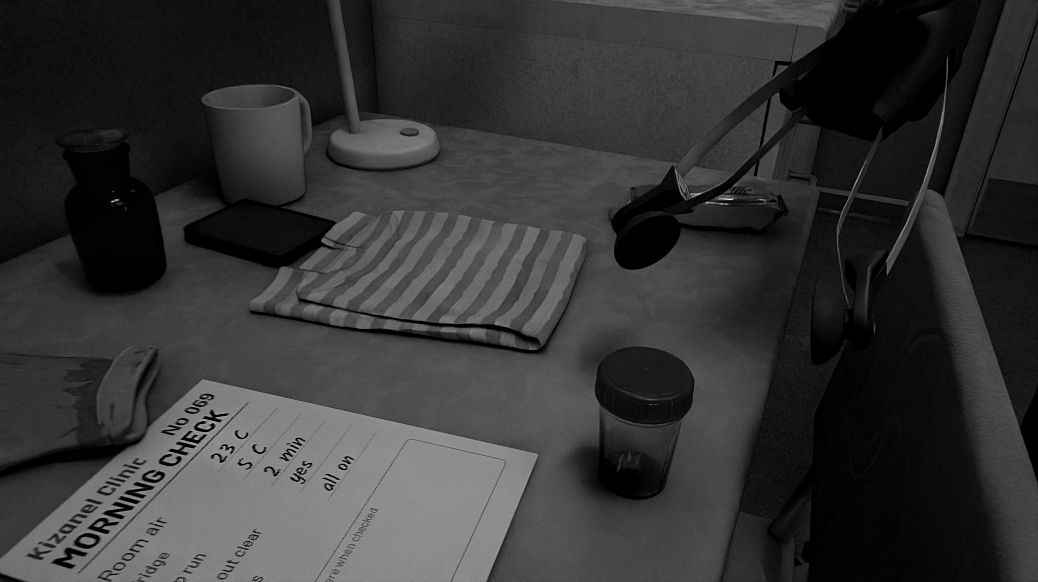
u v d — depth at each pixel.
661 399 0.352
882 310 0.527
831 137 2.484
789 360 1.808
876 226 2.495
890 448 0.415
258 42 0.805
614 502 0.386
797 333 1.913
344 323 0.517
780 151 0.889
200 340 0.502
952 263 0.440
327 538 0.357
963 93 2.280
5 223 0.597
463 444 0.416
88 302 0.540
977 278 2.196
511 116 0.960
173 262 0.595
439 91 0.986
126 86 0.670
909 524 0.352
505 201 0.718
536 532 0.367
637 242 0.436
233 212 0.653
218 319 0.525
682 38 0.835
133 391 0.418
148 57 0.684
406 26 0.964
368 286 0.553
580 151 0.845
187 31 0.718
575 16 0.872
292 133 0.674
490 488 0.388
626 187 0.756
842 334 0.352
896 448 0.405
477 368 0.483
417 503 0.377
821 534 0.504
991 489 0.285
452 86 0.975
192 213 0.676
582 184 0.760
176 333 0.509
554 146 0.858
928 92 0.400
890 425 0.428
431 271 0.575
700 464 0.411
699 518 0.378
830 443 0.559
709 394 0.466
